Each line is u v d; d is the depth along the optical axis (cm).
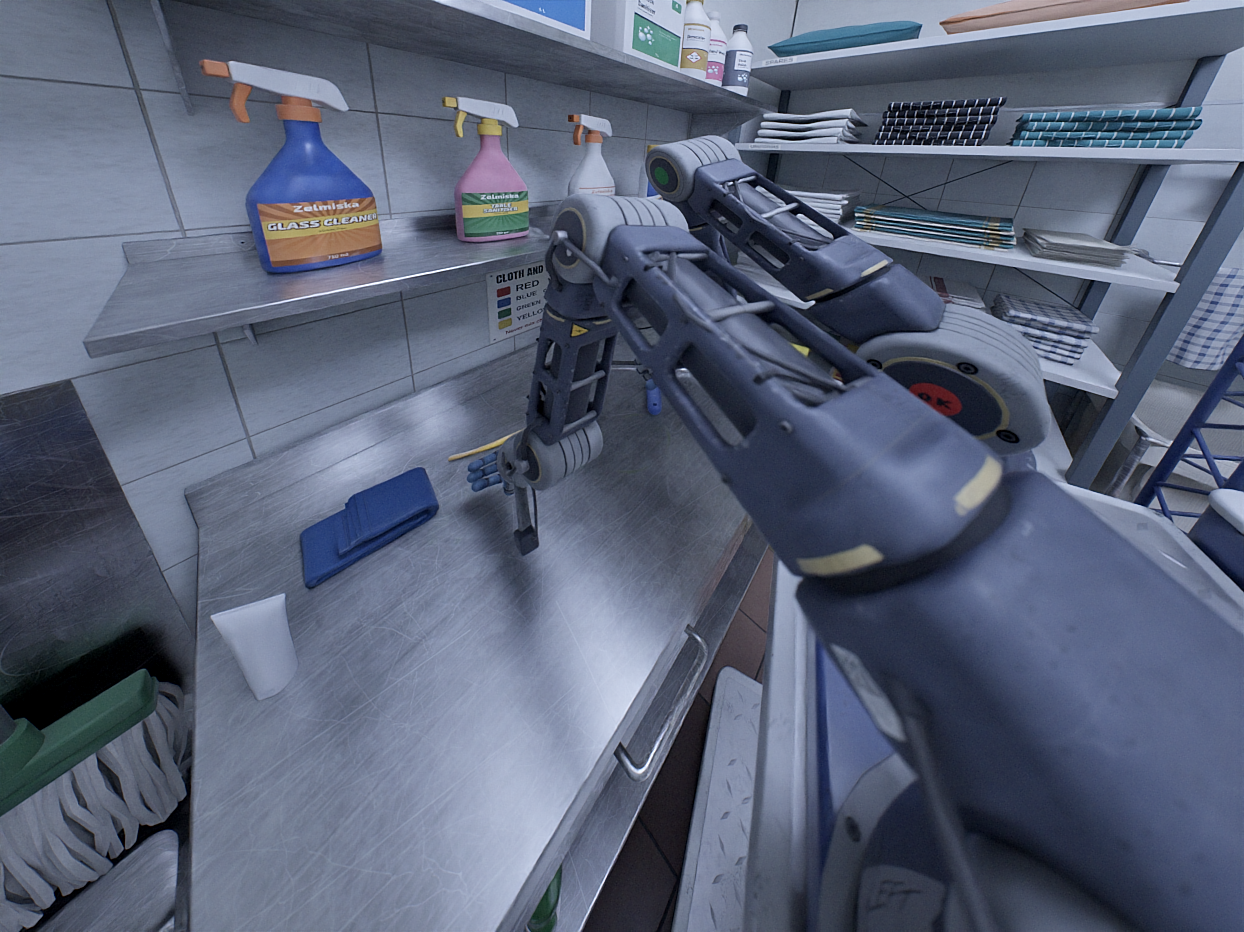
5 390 34.7
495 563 43.5
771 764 18.5
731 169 41.6
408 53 52.3
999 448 24.2
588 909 47.4
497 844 25.9
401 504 47.7
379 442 60.4
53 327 35.9
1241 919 5.9
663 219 29.1
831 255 32.3
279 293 32.1
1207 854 6.2
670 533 47.9
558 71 60.3
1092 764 7.0
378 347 59.0
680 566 44.1
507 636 37.0
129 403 40.7
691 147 42.7
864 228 113.7
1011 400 23.4
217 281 34.2
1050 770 7.2
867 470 11.4
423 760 29.3
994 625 8.4
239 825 26.2
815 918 13.8
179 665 49.6
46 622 39.9
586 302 30.7
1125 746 7.1
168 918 50.3
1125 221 99.8
